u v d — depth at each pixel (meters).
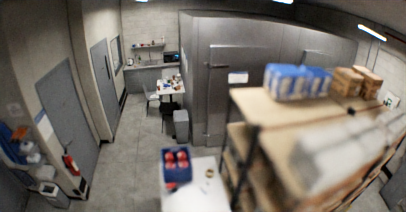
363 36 2.776
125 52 5.196
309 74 1.511
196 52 2.637
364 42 2.794
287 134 1.170
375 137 0.782
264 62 2.820
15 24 0.955
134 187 2.771
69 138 2.253
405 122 0.930
